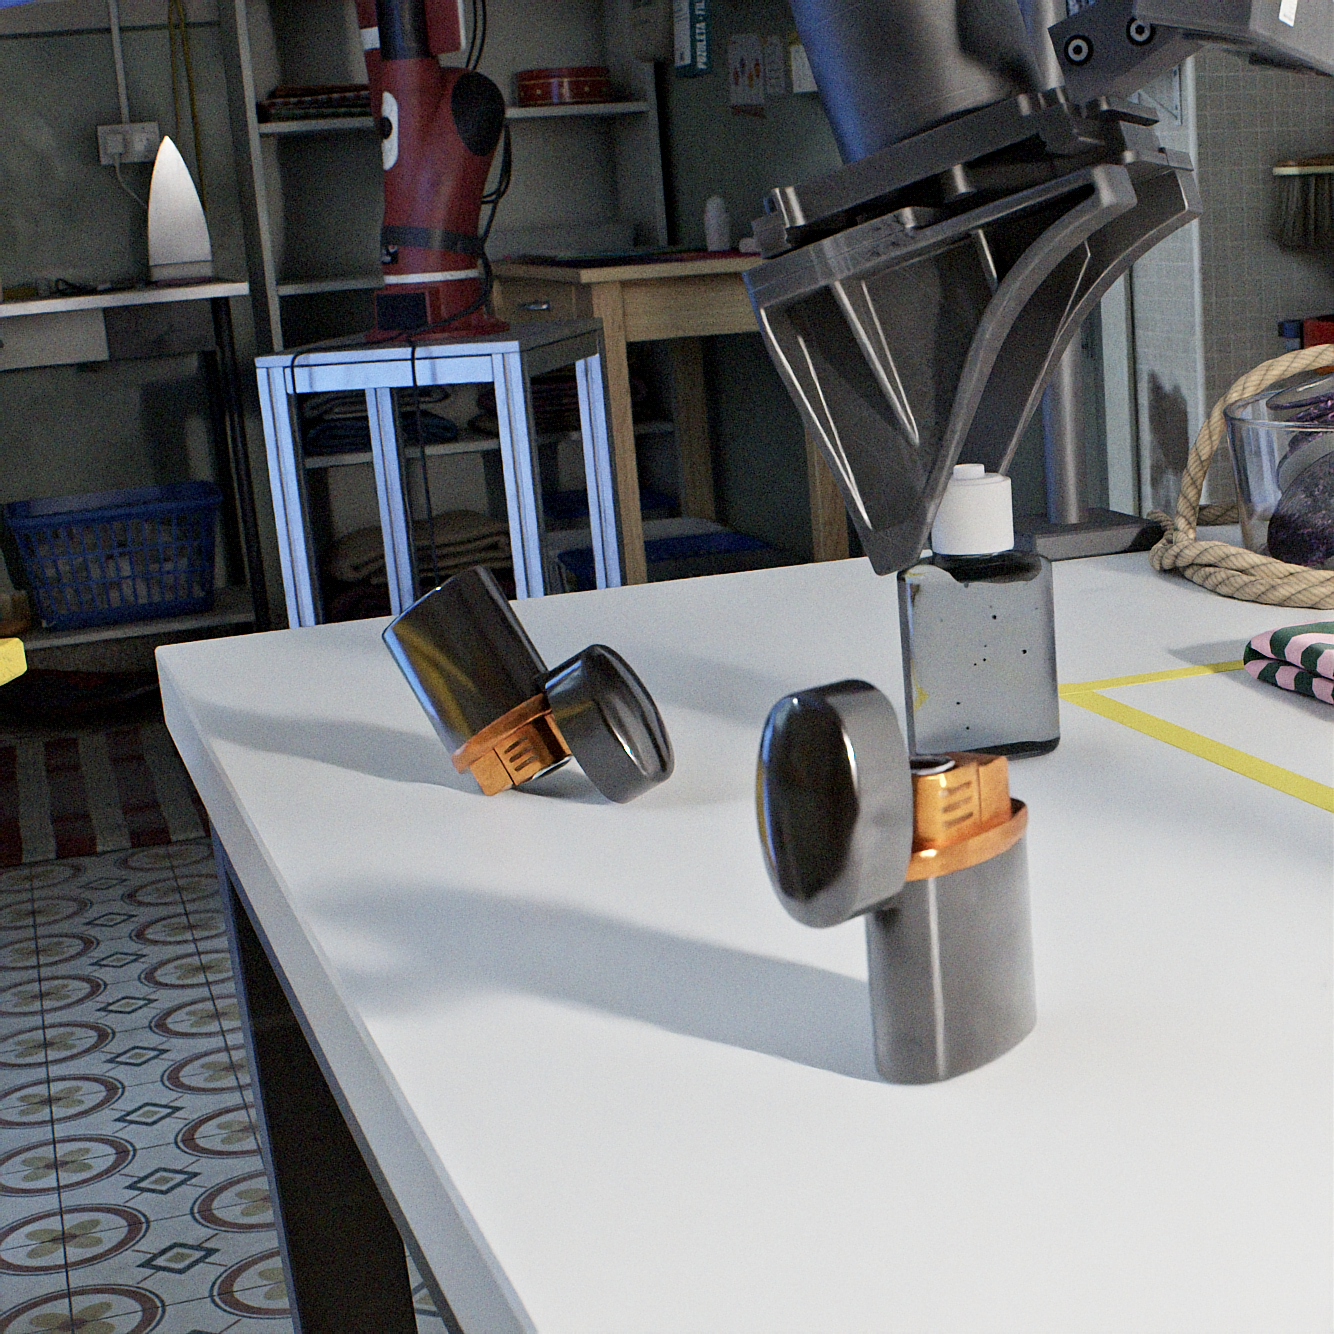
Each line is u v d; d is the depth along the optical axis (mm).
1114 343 3022
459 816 646
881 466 627
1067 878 566
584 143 5002
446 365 3217
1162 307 2918
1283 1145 410
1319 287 2895
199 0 4622
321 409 4673
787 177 4141
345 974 520
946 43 596
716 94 4443
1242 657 800
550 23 4905
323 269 4849
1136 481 3054
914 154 593
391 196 3324
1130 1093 436
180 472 4853
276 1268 2141
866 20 596
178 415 4822
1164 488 2999
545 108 4642
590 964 519
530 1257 379
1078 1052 456
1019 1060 454
